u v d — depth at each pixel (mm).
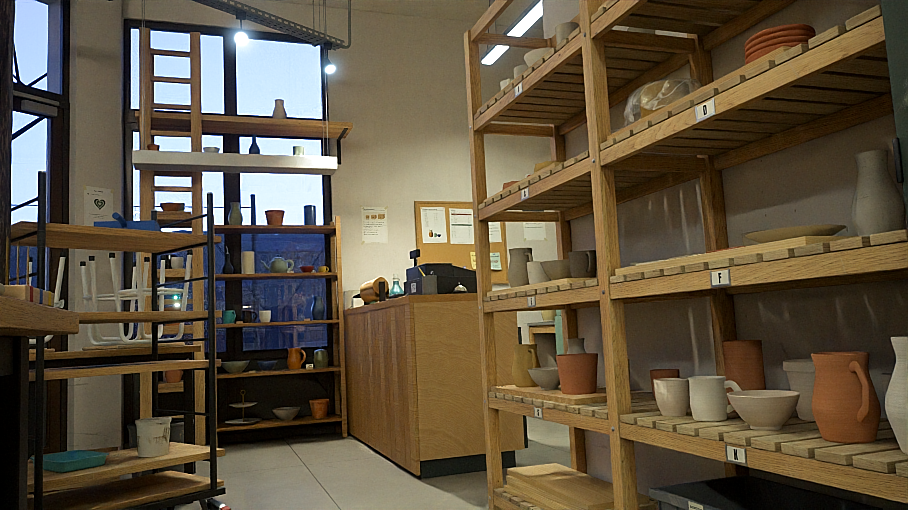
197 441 4611
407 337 3608
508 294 2402
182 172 5117
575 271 2120
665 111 1576
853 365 1226
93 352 3114
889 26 949
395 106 5795
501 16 6037
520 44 2822
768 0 1767
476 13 5955
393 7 5771
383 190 5678
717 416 1569
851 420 1226
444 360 3594
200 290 4724
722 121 1618
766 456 1305
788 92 1428
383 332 4095
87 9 4815
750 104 1497
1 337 1050
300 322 5048
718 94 1430
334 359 5353
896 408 1114
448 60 6002
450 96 5969
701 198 1987
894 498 1063
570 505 2085
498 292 2515
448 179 5876
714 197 1951
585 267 2107
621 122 2446
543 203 2597
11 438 1100
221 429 4791
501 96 2439
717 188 1958
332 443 4788
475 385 3634
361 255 5556
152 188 4706
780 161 1774
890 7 948
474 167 2684
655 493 1706
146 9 5231
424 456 3502
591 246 2646
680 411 1685
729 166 1919
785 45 1339
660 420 1644
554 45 2830
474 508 2872
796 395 1399
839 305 1614
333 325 5380
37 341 2328
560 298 2055
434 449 3523
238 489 3461
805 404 1516
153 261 3147
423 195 5786
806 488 1709
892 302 1489
